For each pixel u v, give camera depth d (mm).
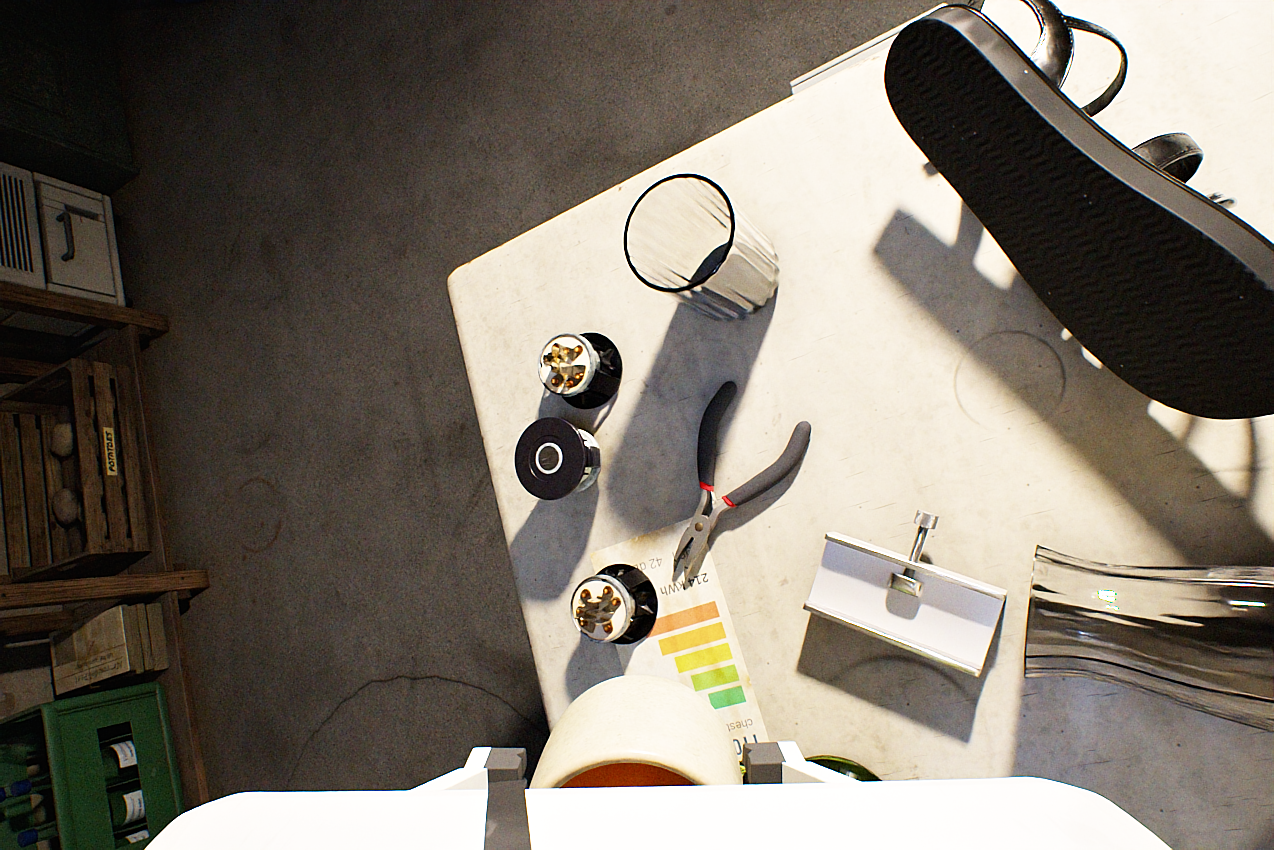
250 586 1977
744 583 530
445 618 1710
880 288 502
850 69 520
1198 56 433
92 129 2175
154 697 1903
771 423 528
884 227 502
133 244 2264
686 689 244
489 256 637
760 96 1463
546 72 1673
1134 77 446
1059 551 450
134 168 2254
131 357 2060
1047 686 449
